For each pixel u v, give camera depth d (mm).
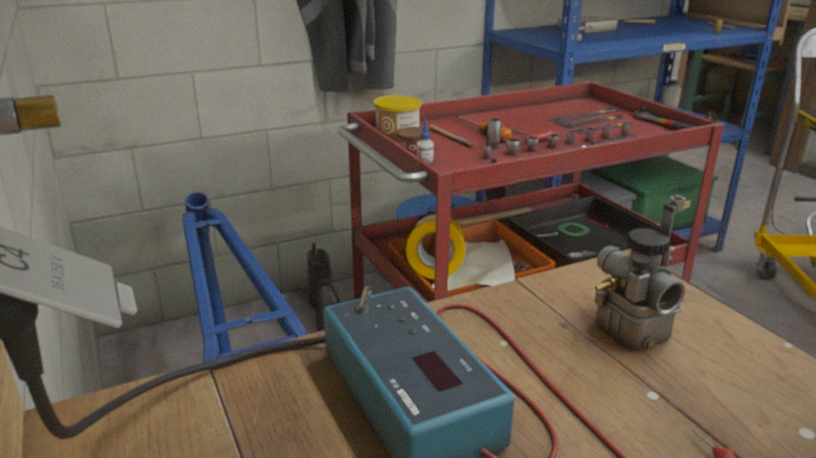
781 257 2328
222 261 2205
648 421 519
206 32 1898
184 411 528
